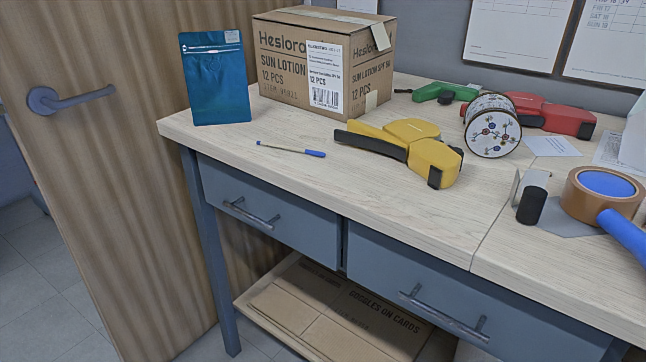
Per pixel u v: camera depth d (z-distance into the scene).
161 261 1.222
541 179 0.640
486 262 0.549
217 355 1.430
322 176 0.729
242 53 0.877
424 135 0.769
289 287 1.373
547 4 0.911
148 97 1.015
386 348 1.174
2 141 2.096
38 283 1.726
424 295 0.694
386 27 0.905
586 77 0.926
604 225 0.564
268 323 1.292
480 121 0.742
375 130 0.804
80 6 0.833
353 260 0.770
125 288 1.152
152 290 1.232
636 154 0.727
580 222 0.608
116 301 1.142
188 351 1.445
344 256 0.814
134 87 0.978
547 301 0.519
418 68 1.183
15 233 2.006
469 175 0.726
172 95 1.066
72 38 0.840
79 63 0.866
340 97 0.892
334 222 0.755
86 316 1.579
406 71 1.211
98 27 0.872
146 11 0.941
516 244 0.572
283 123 0.921
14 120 0.808
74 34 0.841
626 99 0.913
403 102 1.020
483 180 0.712
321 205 0.709
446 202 0.658
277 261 1.724
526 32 0.960
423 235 0.596
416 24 1.129
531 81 1.015
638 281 0.512
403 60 1.201
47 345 1.473
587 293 0.496
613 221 0.553
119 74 0.940
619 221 0.548
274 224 0.882
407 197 0.671
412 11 1.120
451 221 0.617
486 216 0.626
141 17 0.936
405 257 0.682
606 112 0.947
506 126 0.734
